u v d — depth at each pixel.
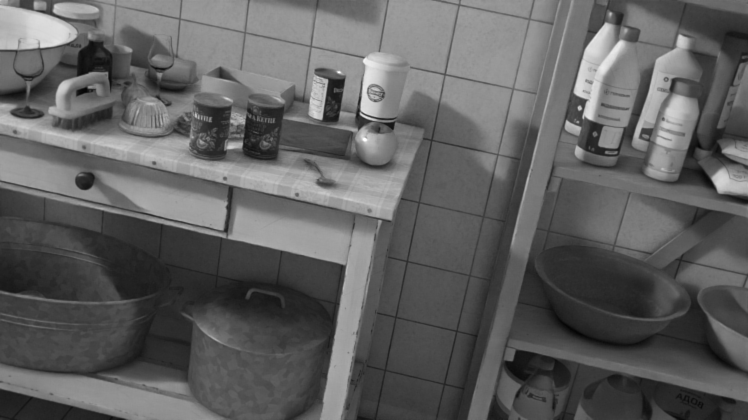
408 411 2.280
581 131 1.695
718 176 1.661
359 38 1.965
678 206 1.991
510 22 1.905
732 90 1.765
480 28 1.919
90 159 1.617
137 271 2.070
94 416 2.128
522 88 1.950
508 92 1.958
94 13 1.924
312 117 1.894
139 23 2.027
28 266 2.124
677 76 1.762
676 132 1.629
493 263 2.104
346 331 1.662
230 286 1.981
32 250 2.115
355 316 1.648
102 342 1.883
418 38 1.946
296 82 2.021
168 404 1.869
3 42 1.887
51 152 1.624
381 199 1.562
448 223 2.086
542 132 1.619
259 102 1.615
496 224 2.069
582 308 1.774
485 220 2.070
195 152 1.587
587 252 2.011
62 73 1.899
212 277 2.228
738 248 2.004
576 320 1.804
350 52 1.979
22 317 1.821
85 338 1.862
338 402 1.719
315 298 2.206
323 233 1.607
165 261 2.232
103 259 2.103
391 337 2.213
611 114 1.644
